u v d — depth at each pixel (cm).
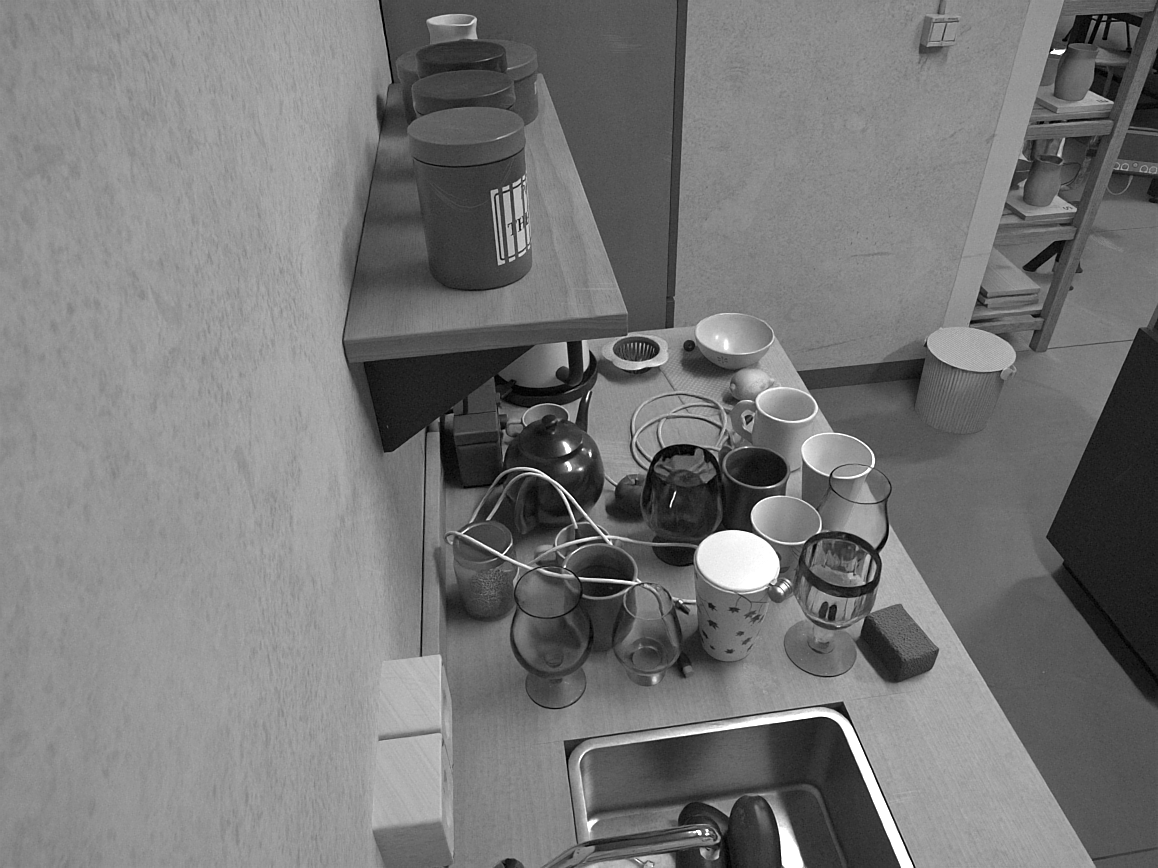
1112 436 186.8
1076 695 188.4
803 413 116.6
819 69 219.3
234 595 33.6
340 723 49.2
